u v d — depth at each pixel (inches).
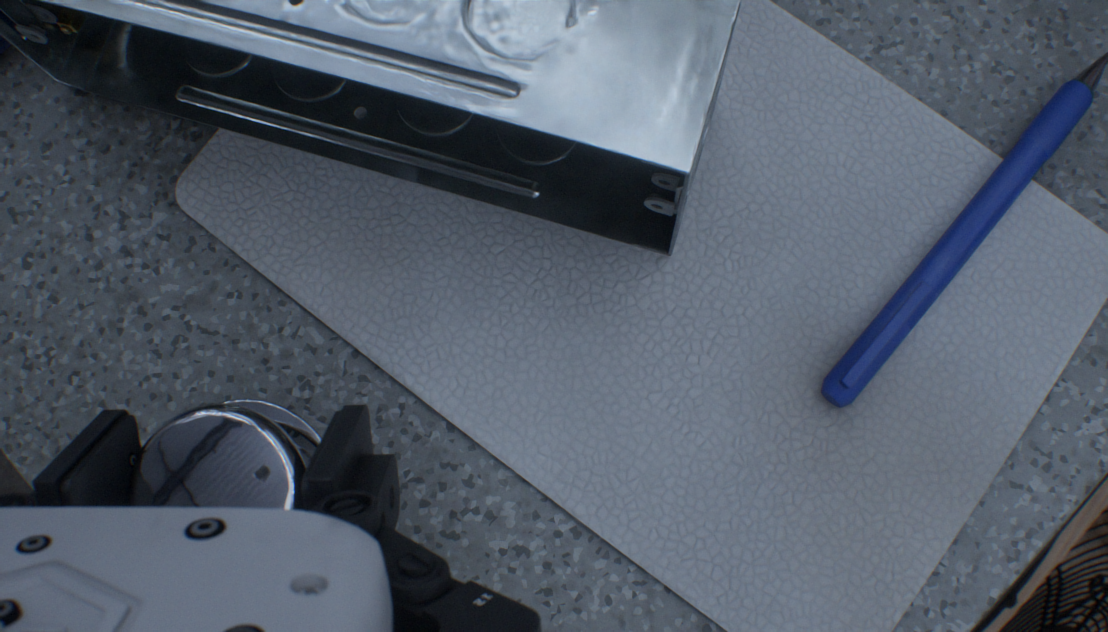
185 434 8.93
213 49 12.70
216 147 12.53
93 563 5.97
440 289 12.08
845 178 12.22
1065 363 11.69
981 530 11.45
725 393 11.74
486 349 11.92
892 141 12.30
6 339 12.23
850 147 12.29
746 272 12.02
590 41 9.55
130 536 6.29
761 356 11.81
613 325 11.93
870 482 11.48
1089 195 12.22
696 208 12.19
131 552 6.10
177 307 12.25
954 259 11.56
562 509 11.64
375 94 12.54
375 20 9.71
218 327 12.18
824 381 11.47
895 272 11.97
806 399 11.70
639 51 9.52
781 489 11.50
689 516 11.47
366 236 12.23
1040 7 12.75
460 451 11.81
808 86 12.47
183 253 12.38
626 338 11.90
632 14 9.60
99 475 8.71
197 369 12.08
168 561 6.02
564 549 11.55
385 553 7.57
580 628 11.37
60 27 12.42
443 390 11.83
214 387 12.03
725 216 12.16
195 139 12.68
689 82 9.44
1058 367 11.68
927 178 12.19
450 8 9.66
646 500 11.52
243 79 12.64
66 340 12.20
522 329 11.95
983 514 11.49
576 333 11.93
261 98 12.58
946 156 12.24
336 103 12.54
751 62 12.55
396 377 11.88
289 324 12.16
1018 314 11.82
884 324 11.44
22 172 12.67
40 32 11.59
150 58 12.75
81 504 8.35
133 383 12.07
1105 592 35.99
